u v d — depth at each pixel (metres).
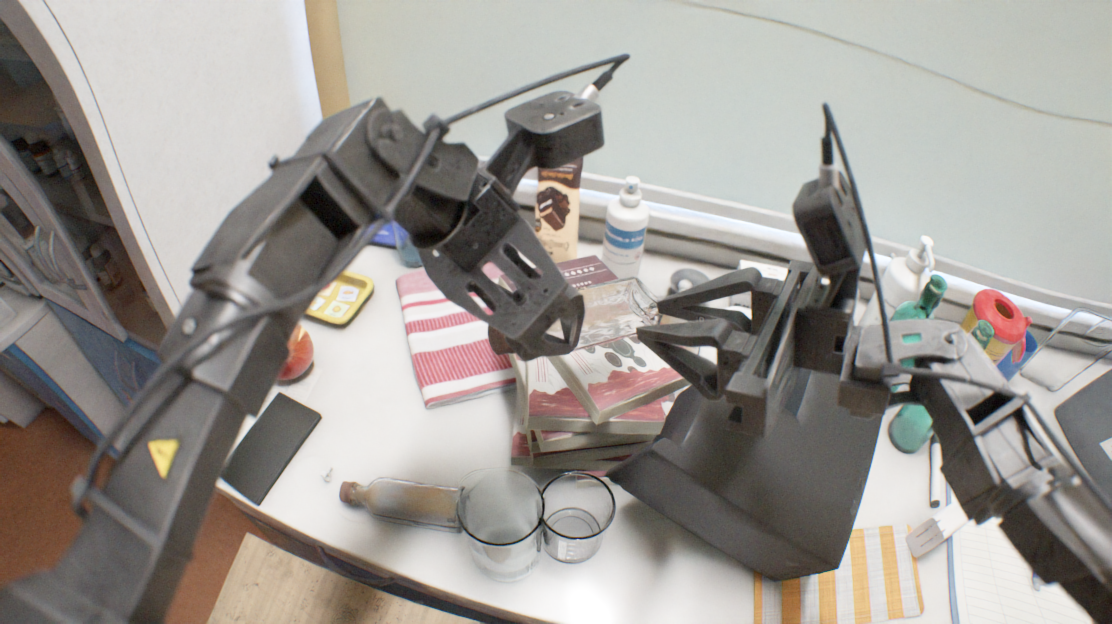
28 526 1.182
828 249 0.272
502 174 0.320
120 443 1.206
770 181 0.732
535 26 0.677
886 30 0.529
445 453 0.619
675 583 0.508
